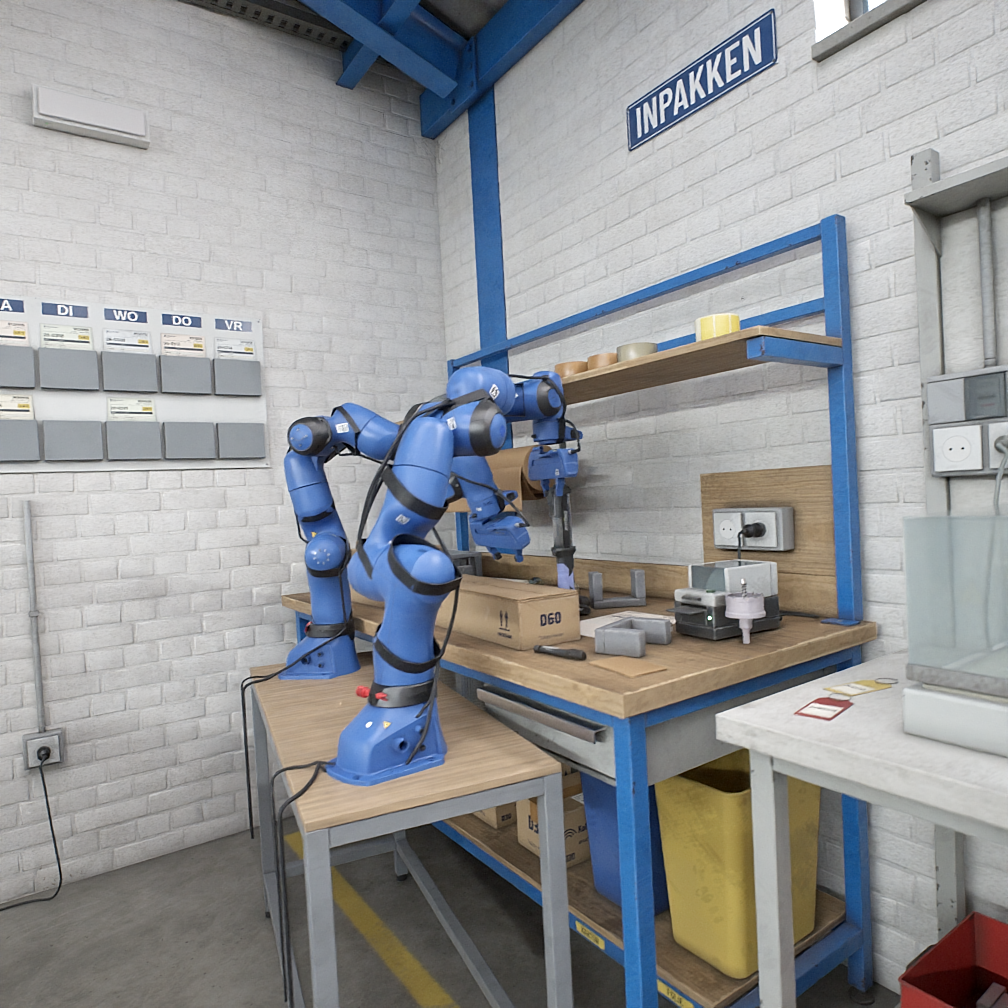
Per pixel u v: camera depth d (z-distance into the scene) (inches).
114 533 93.20
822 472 63.62
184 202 98.62
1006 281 50.89
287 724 58.56
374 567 48.84
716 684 48.62
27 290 87.89
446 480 51.00
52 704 88.93
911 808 34.56
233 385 100.89
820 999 62.72
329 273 110.82
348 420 71.45
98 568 92.00
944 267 54.27
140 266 95.35
